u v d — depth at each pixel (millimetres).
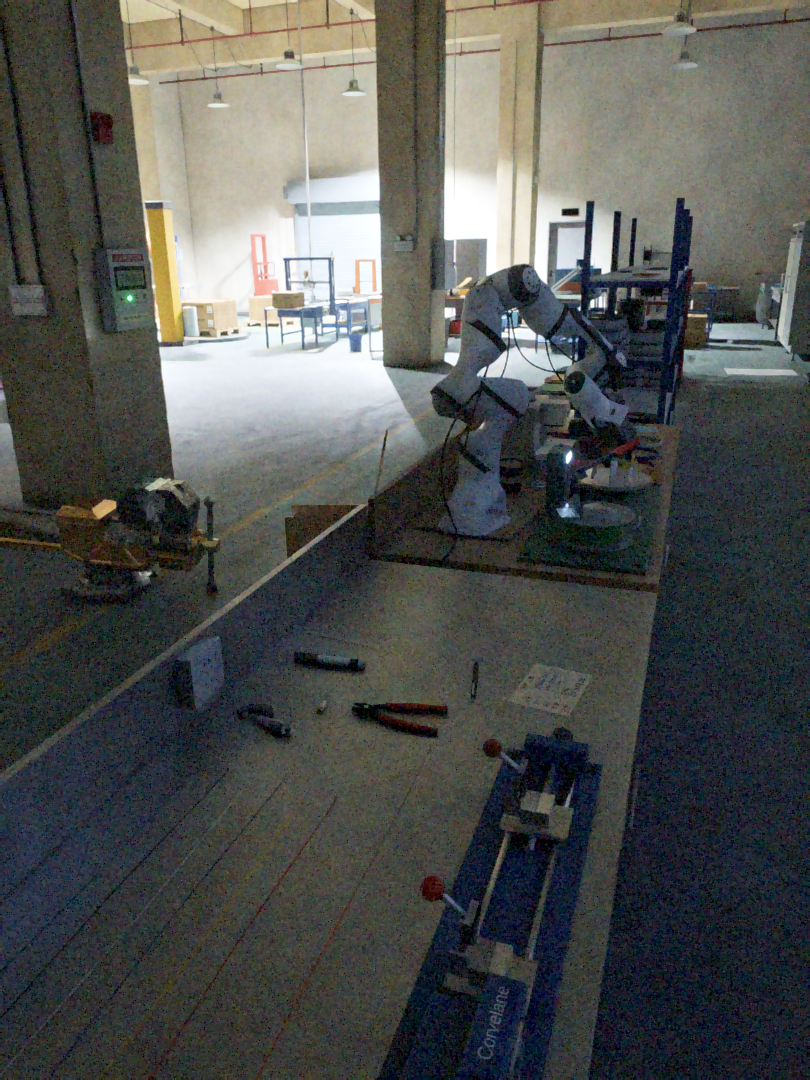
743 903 2030
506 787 1117
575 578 1872
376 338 15238
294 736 1264
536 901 921
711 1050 1661
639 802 2406
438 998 760
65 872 993
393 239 10904
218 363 12148
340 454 6585
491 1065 650
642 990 1798
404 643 1557
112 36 4830
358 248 20025
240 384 10174
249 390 9719
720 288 17006
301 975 846
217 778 1166
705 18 16188
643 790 2458
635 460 2550
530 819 1007
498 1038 672
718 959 1873
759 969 1845
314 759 1206
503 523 2178
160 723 1222
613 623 1625
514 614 1672
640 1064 1635
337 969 852
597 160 17657
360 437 7173
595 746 1226
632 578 1843
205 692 1282
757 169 16710
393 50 10145
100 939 895
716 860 2174
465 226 19043
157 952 877
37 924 916
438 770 1175
